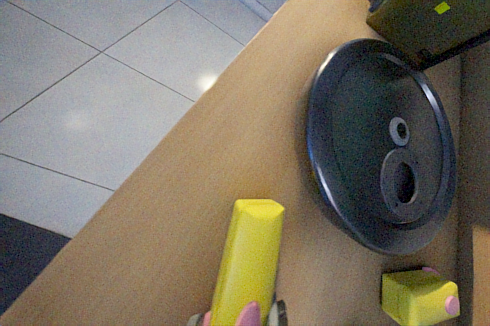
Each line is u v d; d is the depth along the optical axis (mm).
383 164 209
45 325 104
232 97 187
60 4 760
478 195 339
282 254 175
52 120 675
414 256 263
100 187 695
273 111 206
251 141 186
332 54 204
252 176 178
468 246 311
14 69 658
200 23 1031
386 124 230
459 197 360
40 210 615
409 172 255
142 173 139
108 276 119
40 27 715
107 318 115
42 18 724
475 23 288
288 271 174
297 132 187
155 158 145
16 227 578
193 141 161
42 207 619
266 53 219
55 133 671
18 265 564
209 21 1061
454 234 325
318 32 273
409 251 191
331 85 190
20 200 600
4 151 607
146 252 130
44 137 656
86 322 111
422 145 260
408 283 208
